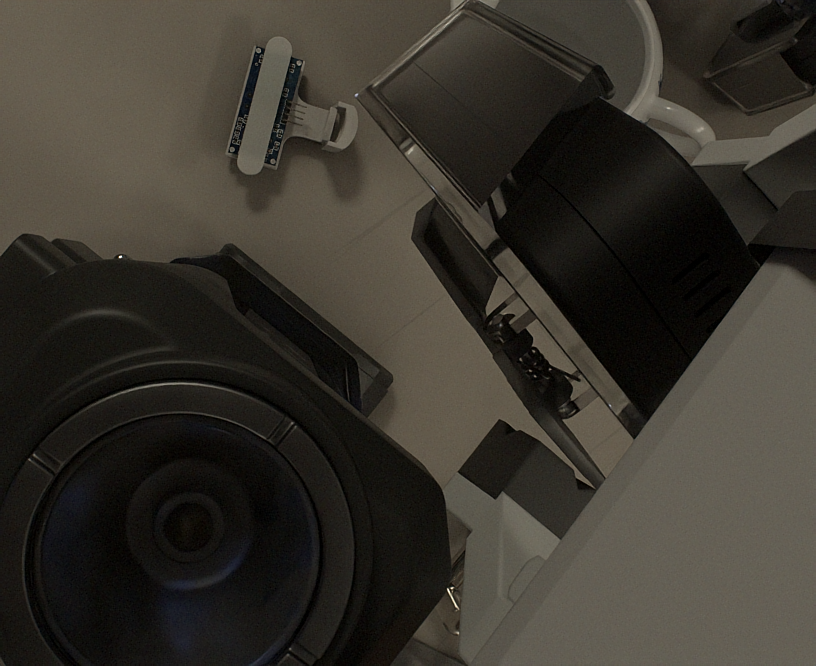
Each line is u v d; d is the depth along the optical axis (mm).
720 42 474
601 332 120
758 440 85
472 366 458
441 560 114
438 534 114
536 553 126
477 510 132
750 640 72
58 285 107
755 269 123
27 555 96
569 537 98
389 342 451
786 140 134
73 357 102
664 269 119
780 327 93
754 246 110
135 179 432
